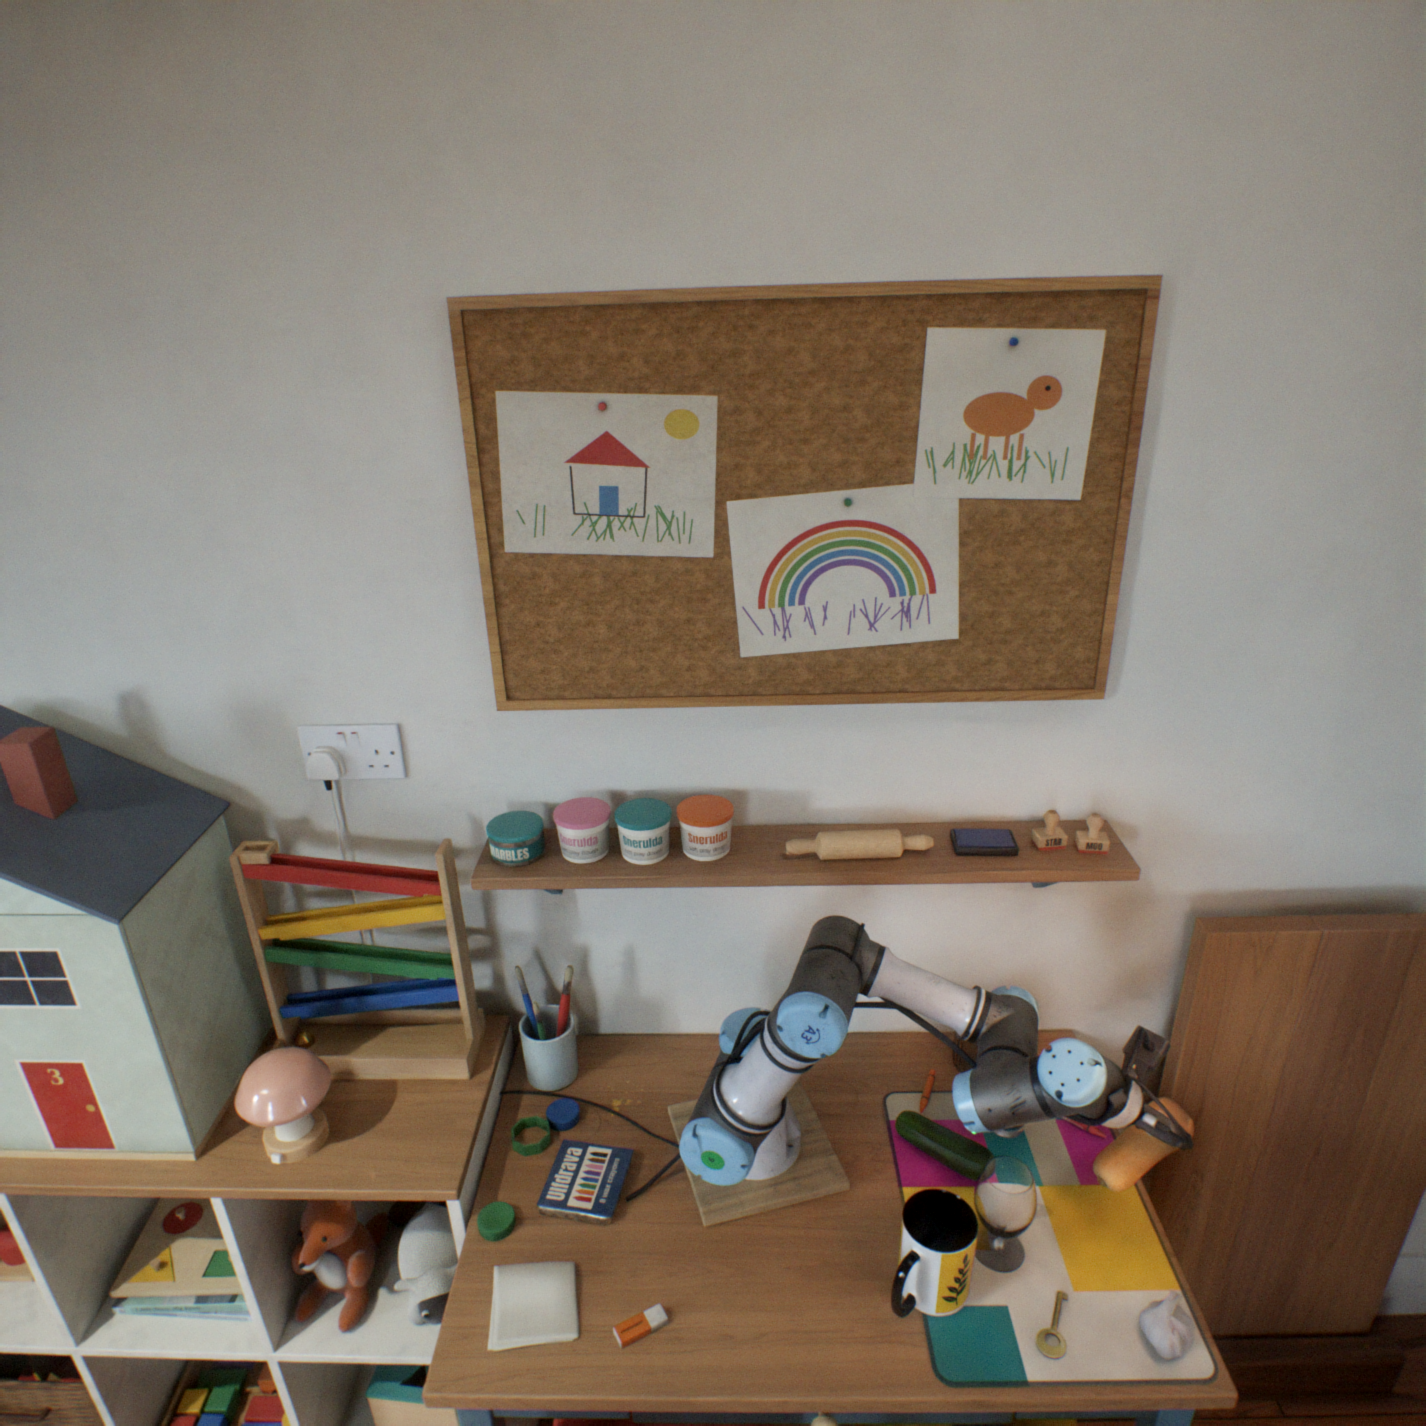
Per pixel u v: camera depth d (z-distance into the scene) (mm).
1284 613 1279
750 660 1312
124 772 1333
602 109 1068
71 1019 1207
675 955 1525
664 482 1219
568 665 1322
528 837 1326
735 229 1114
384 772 1399
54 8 1039
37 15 1042
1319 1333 1676
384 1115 1365
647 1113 1432
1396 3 1006
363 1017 1516
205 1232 1537
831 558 1252
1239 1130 1487
